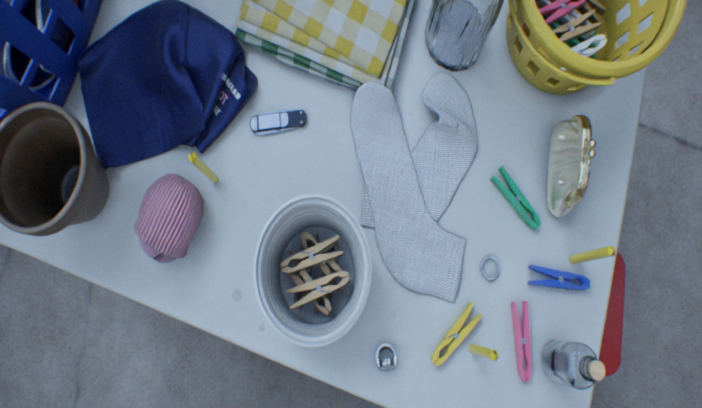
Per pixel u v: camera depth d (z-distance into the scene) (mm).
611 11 600
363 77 587
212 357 1285
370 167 586
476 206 587
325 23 591
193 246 582
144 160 596
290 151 597
